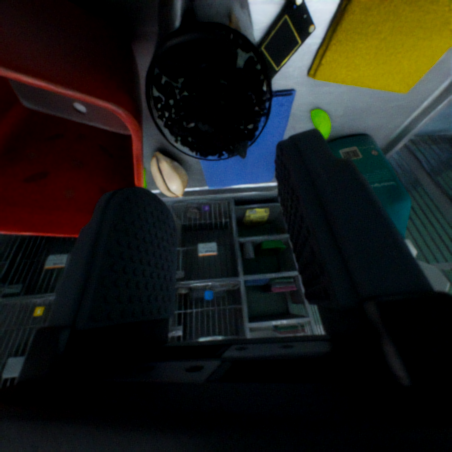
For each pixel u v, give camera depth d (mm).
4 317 1240
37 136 214
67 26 102
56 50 82
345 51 184
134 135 92
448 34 179
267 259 2103
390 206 240
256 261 2090
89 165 231
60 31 94
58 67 75
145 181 360
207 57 71
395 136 308
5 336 1238
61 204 207
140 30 166
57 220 200
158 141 279
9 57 67
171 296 71
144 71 195
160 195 397
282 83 218
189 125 103
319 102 244
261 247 1726
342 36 173
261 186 412
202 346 61
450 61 213
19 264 1846
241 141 108
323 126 276
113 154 248
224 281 1281
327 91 232
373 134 304
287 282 1591
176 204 1590
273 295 1924
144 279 60
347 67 197
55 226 197
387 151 325
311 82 220
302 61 200
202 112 89
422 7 160
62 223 201
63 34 94
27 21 86
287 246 1910
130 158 257
